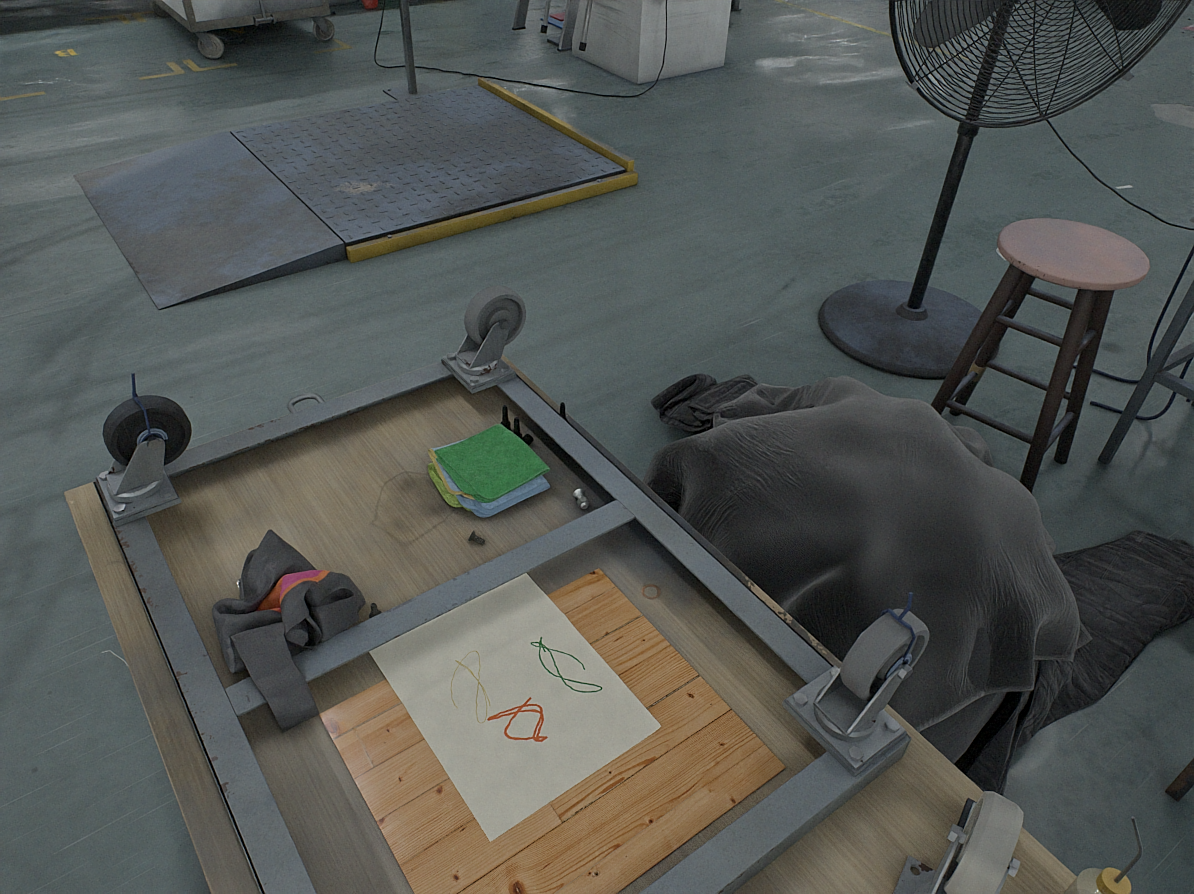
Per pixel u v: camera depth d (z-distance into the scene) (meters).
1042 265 1.817
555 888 0.817
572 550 1.148
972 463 1.434
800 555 1.271
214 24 4.499
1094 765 1.616
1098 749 1.642
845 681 0.874
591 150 3.662
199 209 3.195
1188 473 2.260
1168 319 2.849
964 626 1.346
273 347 2.586
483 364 1.362
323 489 1.225
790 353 2.638
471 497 1.181
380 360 2.550
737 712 0.968
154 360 2.518
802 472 1.353
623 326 2.729
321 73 4.508
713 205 3.426
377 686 0.979
